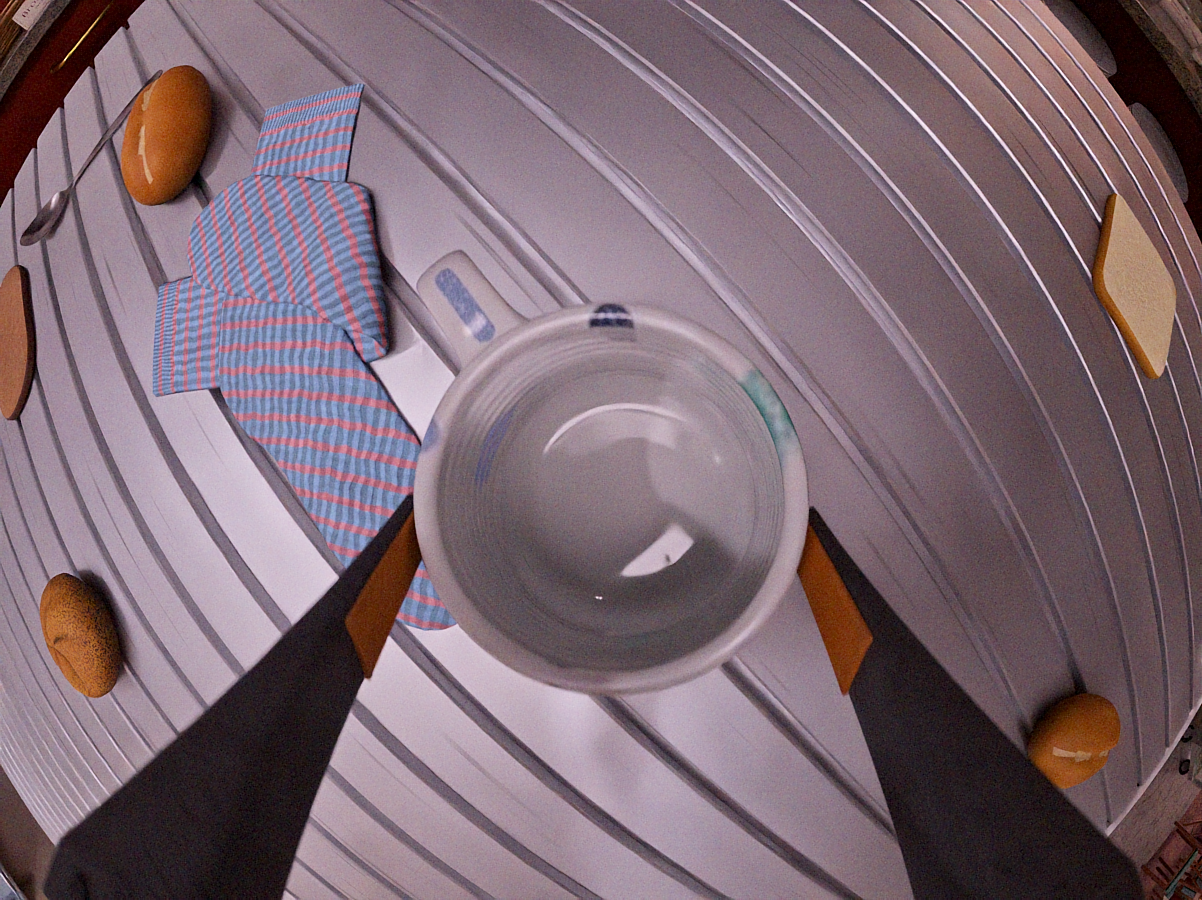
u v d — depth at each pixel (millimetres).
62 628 188
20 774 253
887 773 63
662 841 237
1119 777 241
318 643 70
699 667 95
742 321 234
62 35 186
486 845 238
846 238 219
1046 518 227
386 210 219
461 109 216
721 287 233
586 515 184
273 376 216
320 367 216
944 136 215
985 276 219
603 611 178
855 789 248
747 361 101
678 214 219
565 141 218
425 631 230
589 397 185
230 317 213
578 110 216
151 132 171
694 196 219
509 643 100
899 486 226
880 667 73
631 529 182
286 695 60
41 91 229
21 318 210
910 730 60
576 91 215
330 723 68
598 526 183
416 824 237
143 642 233
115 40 203
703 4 211
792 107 215
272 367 216
